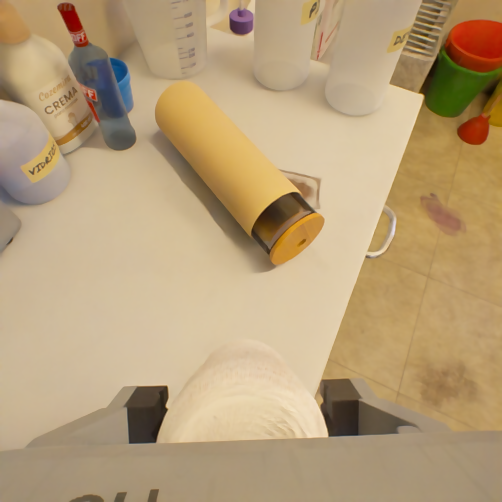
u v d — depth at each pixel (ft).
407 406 3.638
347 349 3.894
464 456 0.210
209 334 1.104
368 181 1.421
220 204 1.344
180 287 1.176
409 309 4.143
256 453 0.217
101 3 1.566
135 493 0.187
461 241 4.615
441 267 4.422
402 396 3.683
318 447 0.223
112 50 1.723
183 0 1.371
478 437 0.230
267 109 1.601
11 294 1.145
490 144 5.481
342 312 1.154
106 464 0.210
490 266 4.453
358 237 1.294
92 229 1.271
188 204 1.338
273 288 1.185
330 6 2.943
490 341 3.992
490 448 0.218
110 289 1.165
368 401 0.337
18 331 1.089
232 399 0.317
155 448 0.227
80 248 1.233
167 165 1.425
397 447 0.220
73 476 0.201
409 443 0.224
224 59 1.761
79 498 0.184
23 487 0.196
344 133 1.545
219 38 1.844
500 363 3.878
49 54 1.163
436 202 4.904
